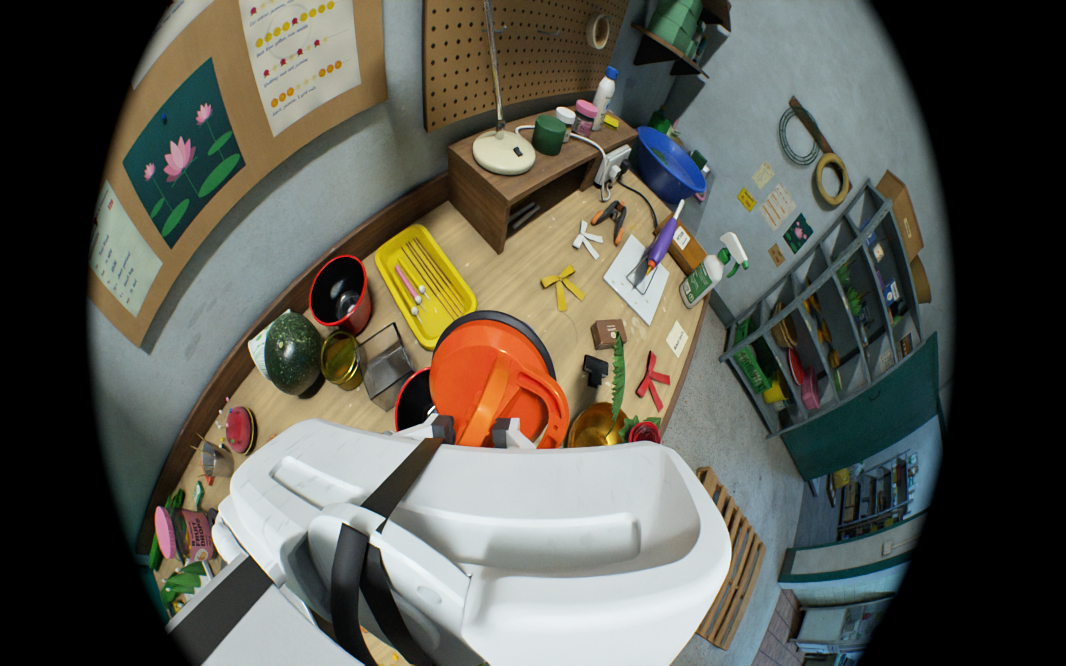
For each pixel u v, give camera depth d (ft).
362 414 1.178
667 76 3.589
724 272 5.521
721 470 4.301
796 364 3.970
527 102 1.858
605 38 1.559
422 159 1.499
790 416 4.886
